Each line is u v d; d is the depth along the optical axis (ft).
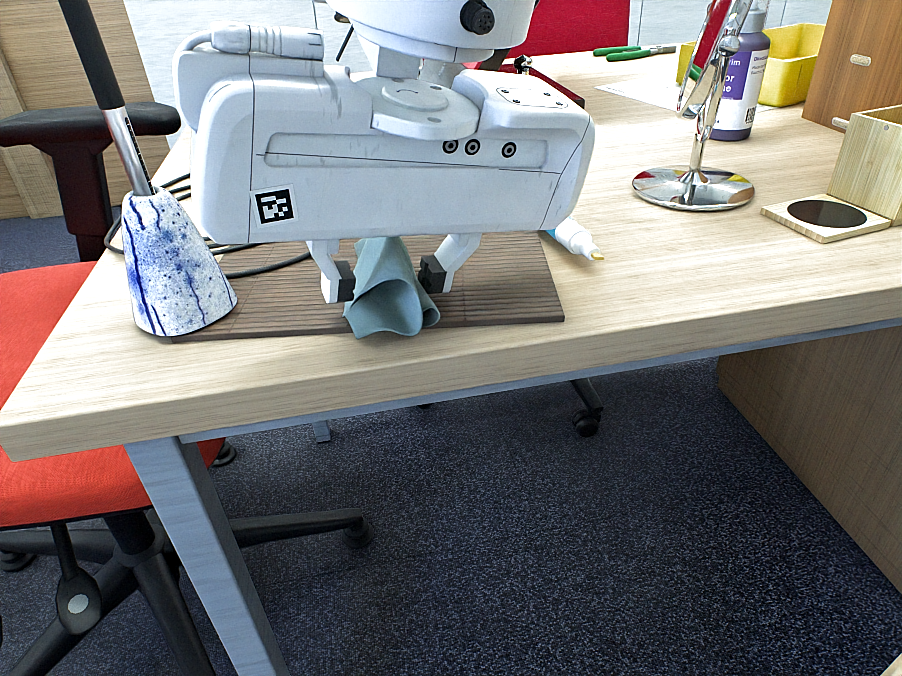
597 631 3.066
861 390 3.192
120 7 7.176
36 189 7.985
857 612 3.076
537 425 4.337
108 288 1.325
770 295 1.161
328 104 0.822
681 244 1.358
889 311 1.199
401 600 3.264
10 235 7.751
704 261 1.287
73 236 7.616
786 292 1.167
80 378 1.054
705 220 1.456
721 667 2.888
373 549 3.542
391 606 3.238
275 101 0.793
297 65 0.817
